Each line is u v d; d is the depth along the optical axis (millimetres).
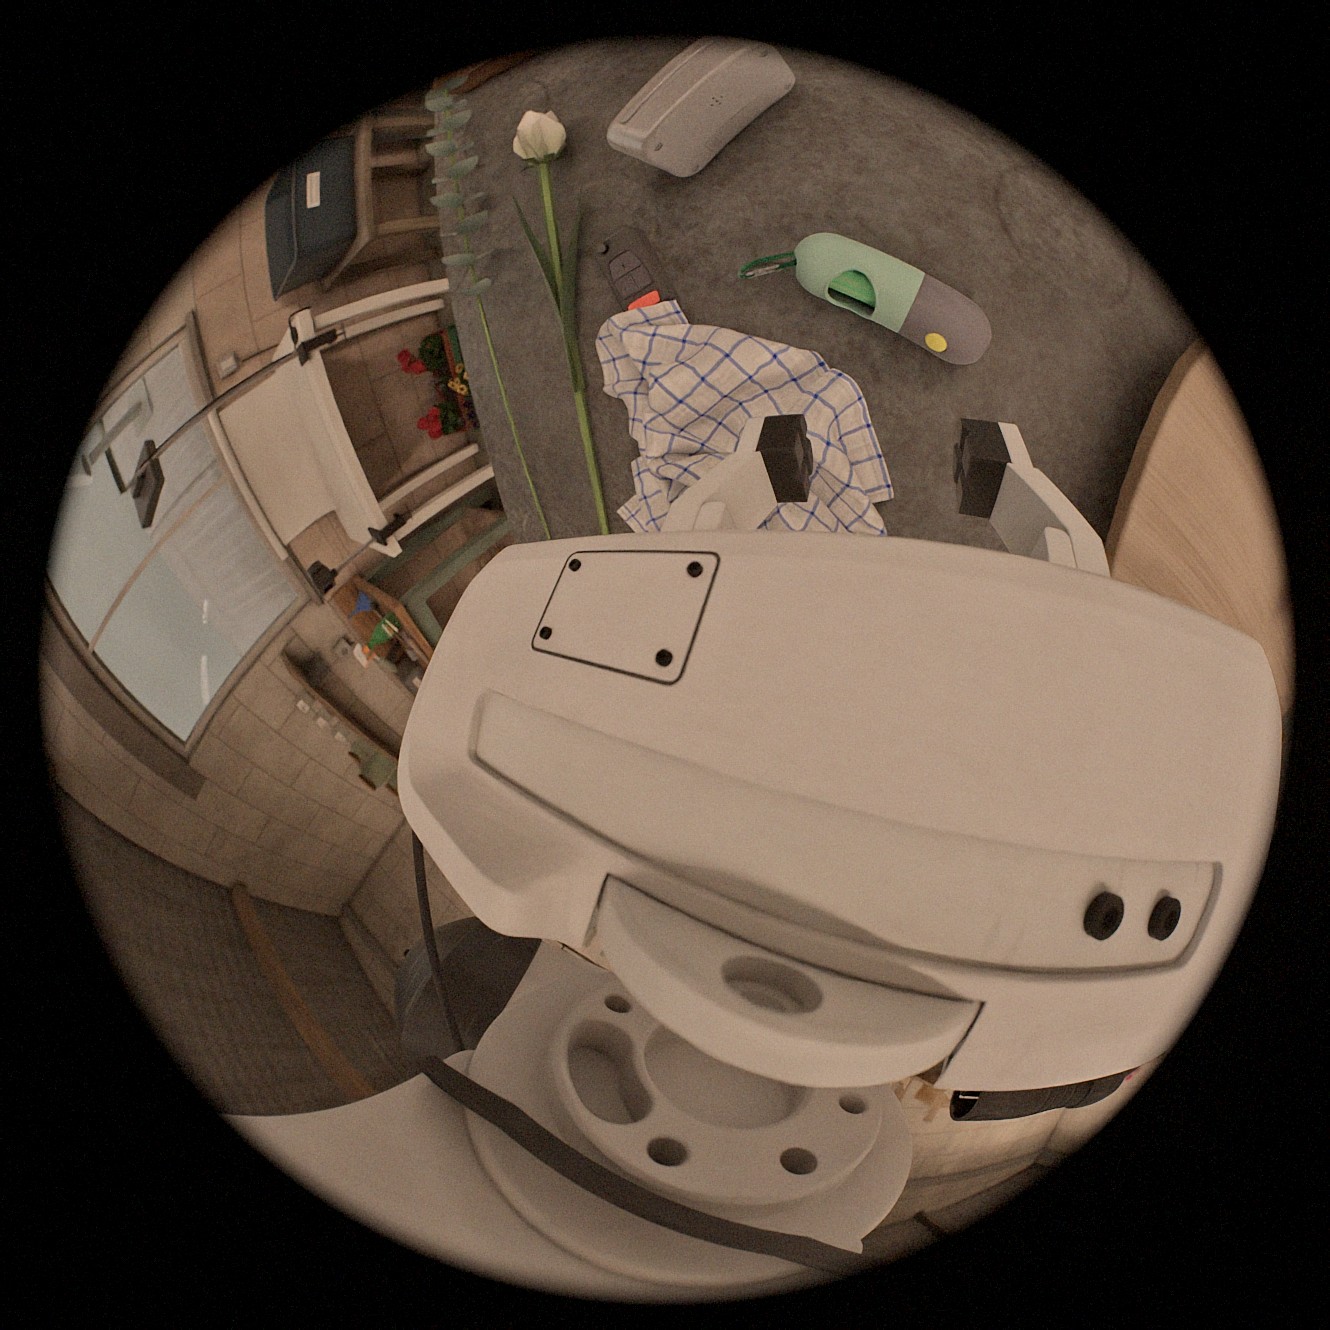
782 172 66
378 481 1194
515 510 392
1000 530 56
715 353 162
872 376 148
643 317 162
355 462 740
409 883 1732
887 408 157
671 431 214
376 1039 902
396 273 653
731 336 156
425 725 72
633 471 271
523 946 129
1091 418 77
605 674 58
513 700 71
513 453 324
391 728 1746
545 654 67
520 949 126
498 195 102
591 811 54
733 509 79
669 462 222
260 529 789
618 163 79
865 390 156
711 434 221
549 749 62
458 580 1878
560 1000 57
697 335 168
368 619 1403
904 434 163
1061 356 67
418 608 1230
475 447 1519
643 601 59
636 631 58
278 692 1042
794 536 51
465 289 164
